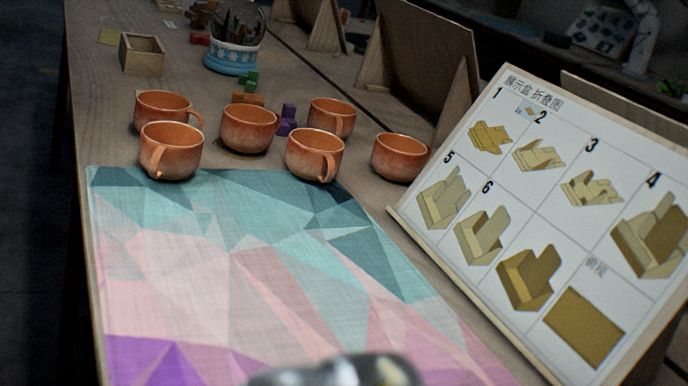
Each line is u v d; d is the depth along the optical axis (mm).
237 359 613
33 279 1808
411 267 858
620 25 3492
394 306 759
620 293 666
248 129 1080
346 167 1160
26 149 2597
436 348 693
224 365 601
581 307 690
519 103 934
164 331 630
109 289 675
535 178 838
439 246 895
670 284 630
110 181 913
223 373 590
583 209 759
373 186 1102
